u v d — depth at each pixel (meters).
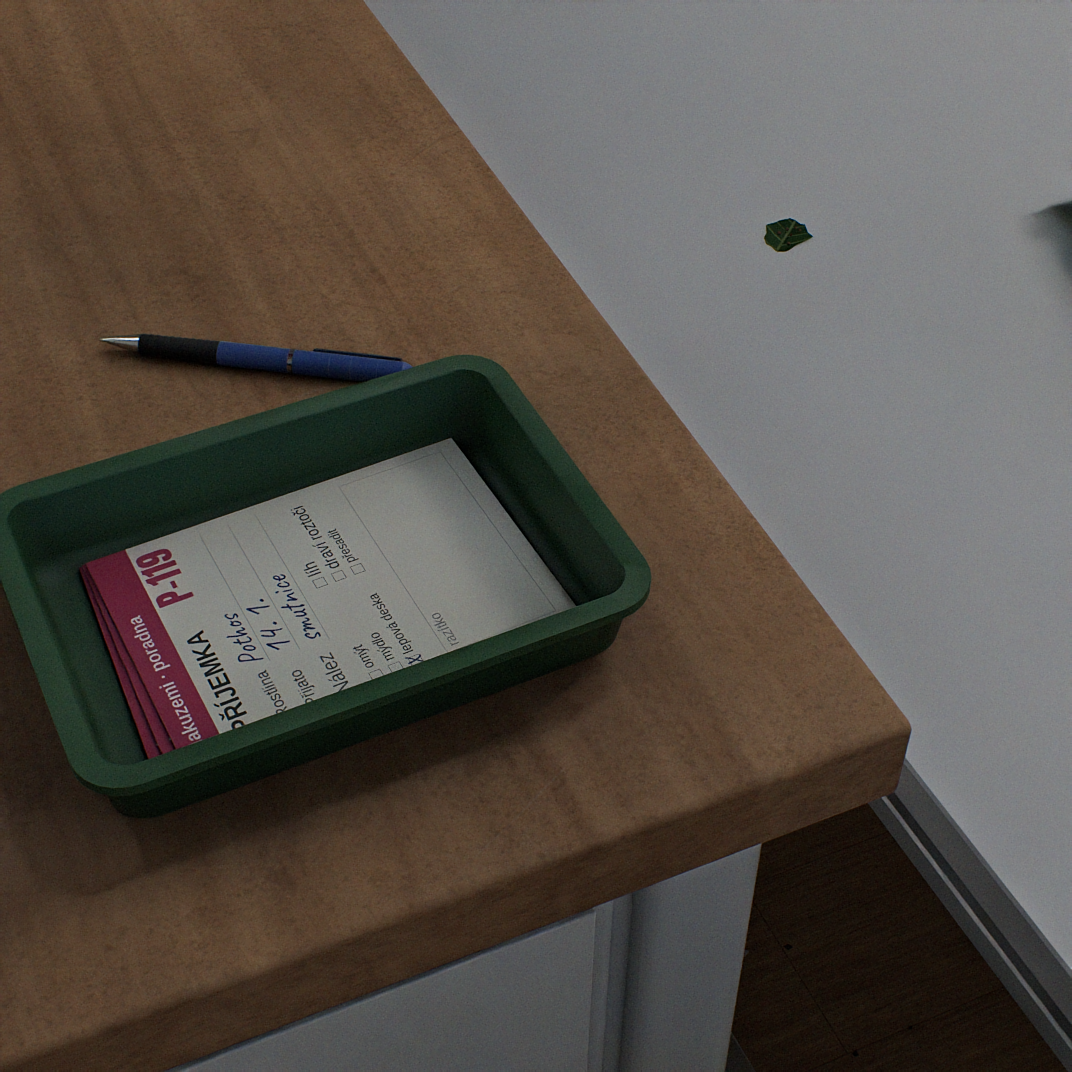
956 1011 1.554
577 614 0.592
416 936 0.560
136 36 0.927
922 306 1.038
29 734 0.599
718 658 0.625
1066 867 0.760
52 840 0.568
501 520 0.663
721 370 0.994
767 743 0.599
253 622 0.625
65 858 0.563
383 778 0.587
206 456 0.652
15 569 0.604
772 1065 1.516
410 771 0.589
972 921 0.808
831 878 1.651
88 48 0.918
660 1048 0.730
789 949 1.596
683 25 1.267
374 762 0.591
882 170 1.138
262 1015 0.553
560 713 0.607
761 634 0.634
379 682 0.570
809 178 1.131
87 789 0.583
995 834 0.772
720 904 0.671
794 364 0.999
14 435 0.705
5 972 0.534
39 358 0.739
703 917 0.672
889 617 0.862
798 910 1.626
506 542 0.655
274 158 0.847
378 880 0.558
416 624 0.625
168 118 0.871
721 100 1.196
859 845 1.677
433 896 0.555
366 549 0.651
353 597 0.634
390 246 0.798
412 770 0.589
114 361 0.739
